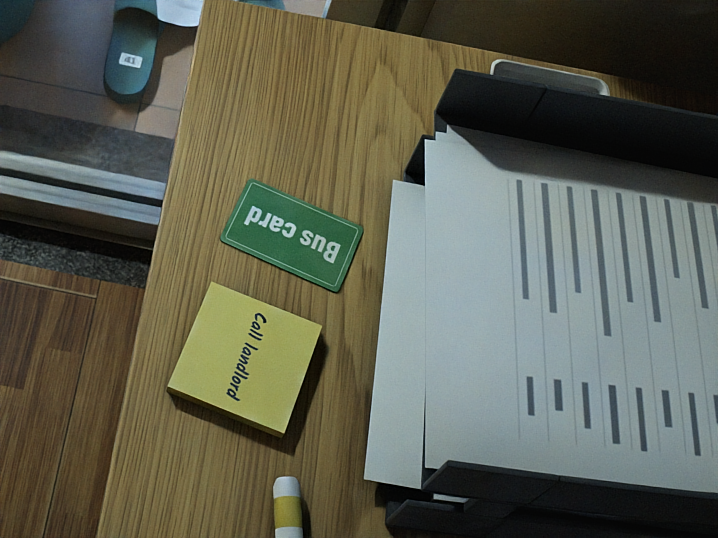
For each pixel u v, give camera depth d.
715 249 0.703
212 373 0.701
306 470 0.680
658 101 0.881
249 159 0.810
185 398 0.698
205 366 0.704
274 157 0.814
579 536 0.637
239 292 0.748
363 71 0.868
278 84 0.852
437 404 0.626
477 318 0.661
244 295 0.736
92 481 1.374
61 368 1.459
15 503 1.347
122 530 0.646
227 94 0.842
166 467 0.672
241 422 0.694
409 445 0.683
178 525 0.651
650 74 1.027
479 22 1.010
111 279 1.543
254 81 0.852
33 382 1.443
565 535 0.638
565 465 0.609
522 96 0.726
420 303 0.742
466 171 0.722
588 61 1.027
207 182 0.796
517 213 0.707
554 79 0.874
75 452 1.394
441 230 0.695
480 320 0.660
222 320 0.724
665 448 0.619
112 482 0.663
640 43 0.997
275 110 0.838
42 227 1.577
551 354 0.650
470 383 0.635
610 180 0.728
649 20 0.972
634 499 0.573
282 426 0.685
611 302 0.674
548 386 0.638
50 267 1.544
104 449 1.401
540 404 0.631
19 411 1.418
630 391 0.639
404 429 0.689
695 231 0.710
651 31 0.982
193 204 0.784
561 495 0.580
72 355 1.471
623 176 0.731
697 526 0.664
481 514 0.621
